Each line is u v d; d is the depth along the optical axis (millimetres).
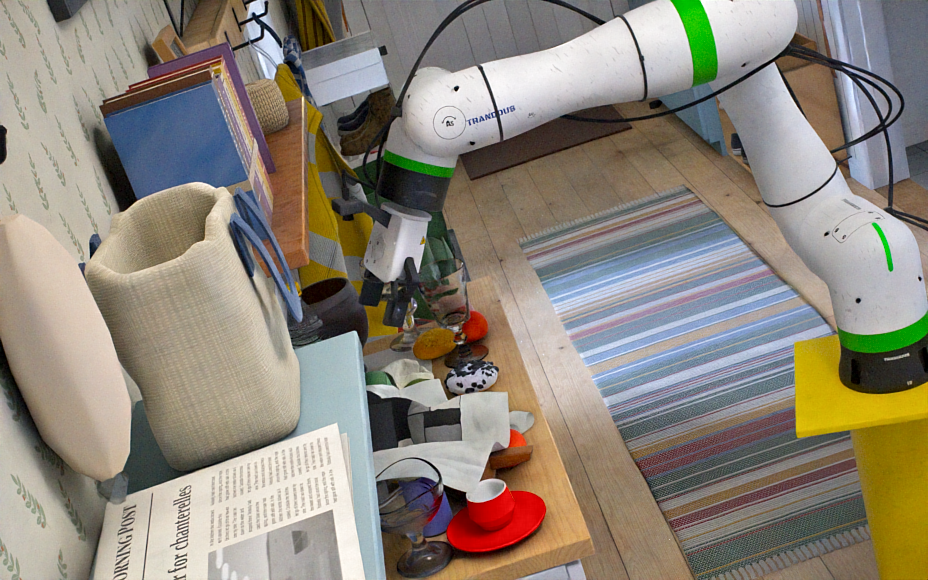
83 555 1054
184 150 1511
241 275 1110
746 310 4155
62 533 1024
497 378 2134
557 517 1720
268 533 991
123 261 1201
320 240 2512
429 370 2237
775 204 2108
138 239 1238
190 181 1526
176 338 1097
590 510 3418
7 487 946
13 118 1244
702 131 5430
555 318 4541
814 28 4800
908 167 4803
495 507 1688
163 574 983
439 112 1758
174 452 1139
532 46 6806
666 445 3580
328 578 911
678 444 3567
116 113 1508
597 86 1782
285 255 1491
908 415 1949
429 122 1758
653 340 4161
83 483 1110
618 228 5096
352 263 2631
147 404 1124
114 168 1580
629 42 1766
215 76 1576
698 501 3299
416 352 2272
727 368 3860
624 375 4010
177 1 2521
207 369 1112
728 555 3068
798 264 4353
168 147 1507
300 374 1282
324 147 2519
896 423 2035
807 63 4709
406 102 1817
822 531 3044
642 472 3495
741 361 3872
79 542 1055
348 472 1057
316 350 1324
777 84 2022
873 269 1935
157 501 1093
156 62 2089
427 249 3311
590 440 3736
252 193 1540
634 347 4157
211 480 1098
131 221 1230
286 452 1103
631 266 4732
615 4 6547
